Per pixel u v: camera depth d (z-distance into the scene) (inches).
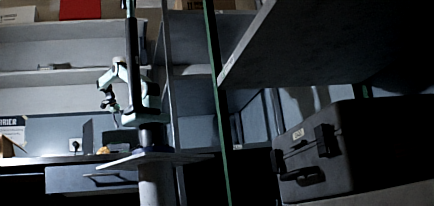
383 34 36.78
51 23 94.37
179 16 83.94
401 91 45.22
